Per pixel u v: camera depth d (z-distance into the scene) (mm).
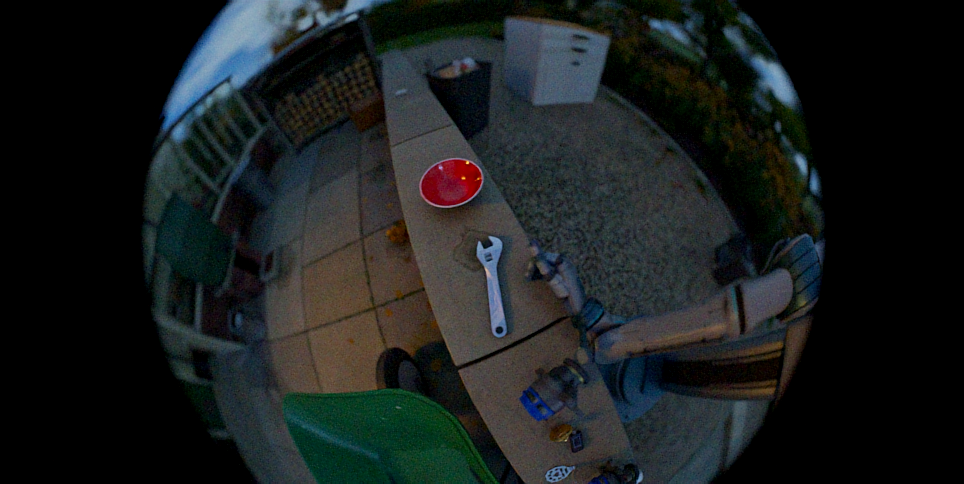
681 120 1246
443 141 602
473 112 1123
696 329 119
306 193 1334
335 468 158
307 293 916
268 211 1303
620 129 1376
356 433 292
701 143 1347
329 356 745
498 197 484
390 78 1046
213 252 434
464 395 690
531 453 212
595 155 1194
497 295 367
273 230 1176
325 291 926
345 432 282
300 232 1139
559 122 1383
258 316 795
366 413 276
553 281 293
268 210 1310
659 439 320
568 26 854
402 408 287
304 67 1170
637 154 1218
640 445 346
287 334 771
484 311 363
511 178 1106
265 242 1120
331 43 1143
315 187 1354
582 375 208
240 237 1019
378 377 475
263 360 629
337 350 767
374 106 1524
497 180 1103
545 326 348
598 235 917
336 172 1408
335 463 176
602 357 246
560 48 1036
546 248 902
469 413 644
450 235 442
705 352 276
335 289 934
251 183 1023
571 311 288
